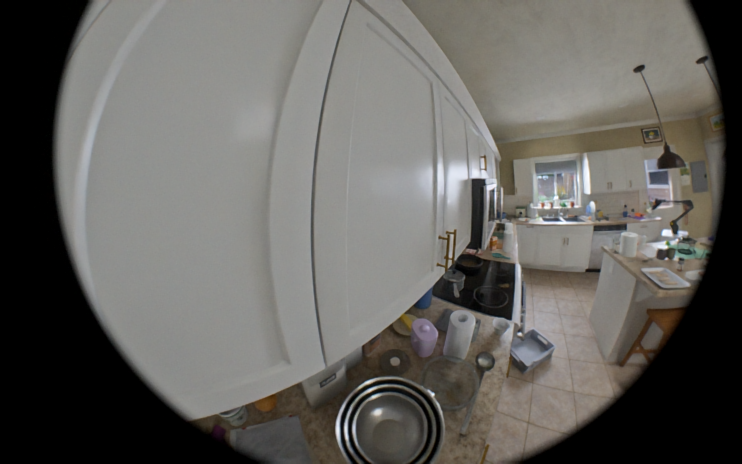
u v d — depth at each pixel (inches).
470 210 29.00
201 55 3.63
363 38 10.90
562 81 38.11
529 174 93.19
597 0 10.28
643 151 36.84
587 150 70.24
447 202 19.58
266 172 5.89
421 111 17.15
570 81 36.55
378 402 6.45
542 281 55.64
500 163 119.77
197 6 2.93
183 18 2.61
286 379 3.12
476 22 27.35
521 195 94.66
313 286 6.54
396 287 11.13
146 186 2.11
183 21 2.65
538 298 44.66
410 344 17.00
